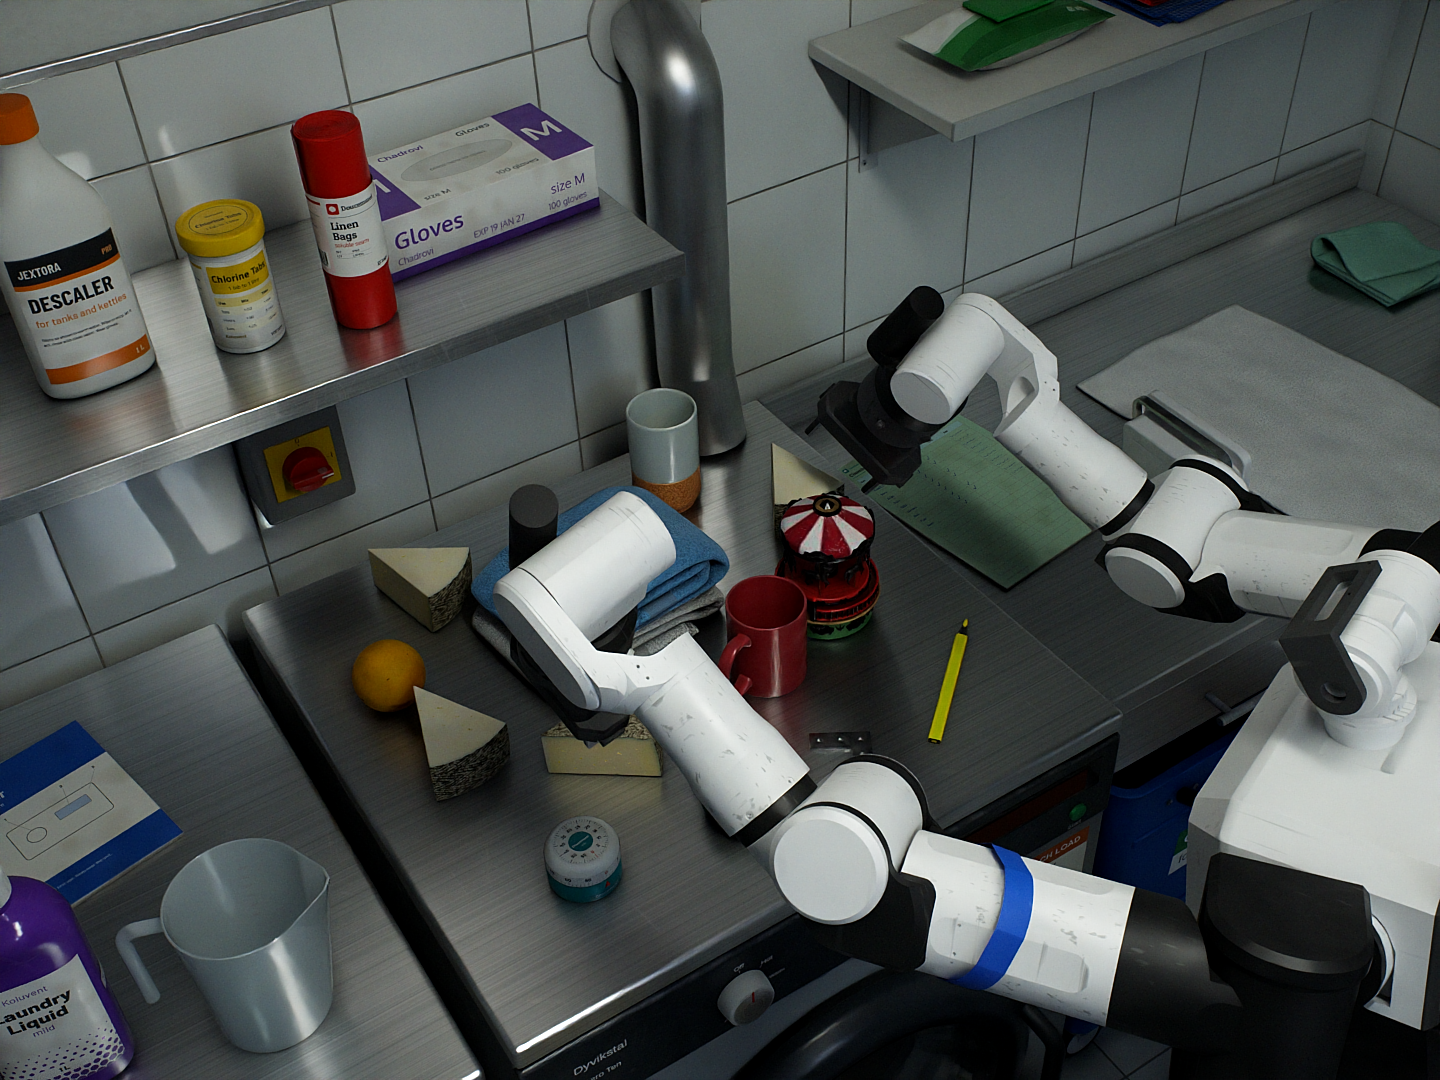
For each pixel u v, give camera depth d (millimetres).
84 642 1742
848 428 1624
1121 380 2175
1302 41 2307
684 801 1531
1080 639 1814
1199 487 1444
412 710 1637
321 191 1357
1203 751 1943
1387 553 1099
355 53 1541
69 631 1724
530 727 1612
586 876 1422
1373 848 1040
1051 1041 1742
